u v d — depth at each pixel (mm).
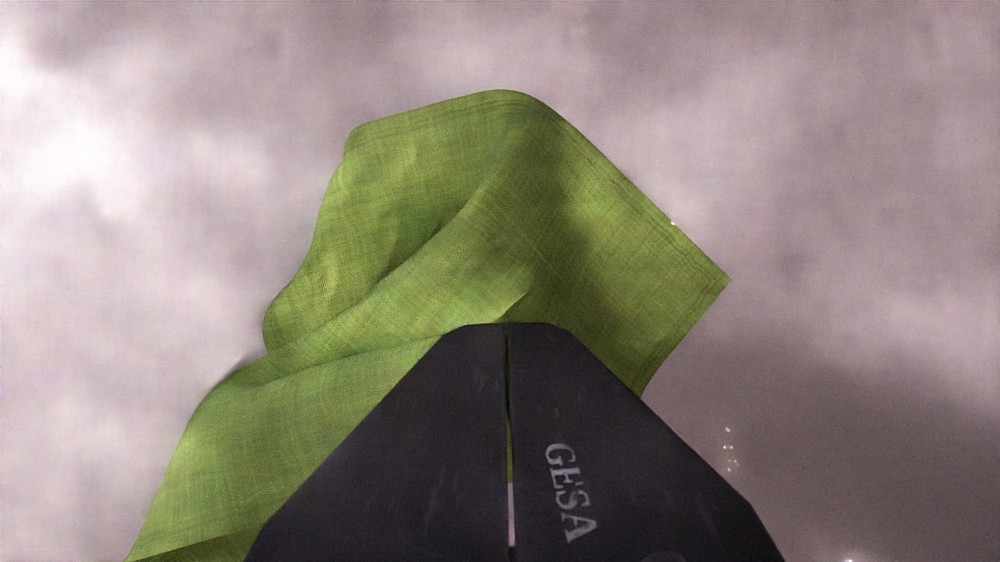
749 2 223
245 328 204
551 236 198
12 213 187
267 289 203
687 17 219
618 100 218
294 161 200
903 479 261
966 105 245
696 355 236
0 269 188
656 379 234
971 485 269
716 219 231
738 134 228
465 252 175
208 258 199
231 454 165
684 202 227
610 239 221
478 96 207
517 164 187
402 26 201
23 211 187
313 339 198
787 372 244
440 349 106
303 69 197
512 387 92
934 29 238
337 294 200
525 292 182
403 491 68
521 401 88
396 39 201
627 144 221
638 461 73
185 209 196
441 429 81
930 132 243
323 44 197
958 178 248
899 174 243
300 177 201
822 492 255
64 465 198
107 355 197
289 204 201
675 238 227
